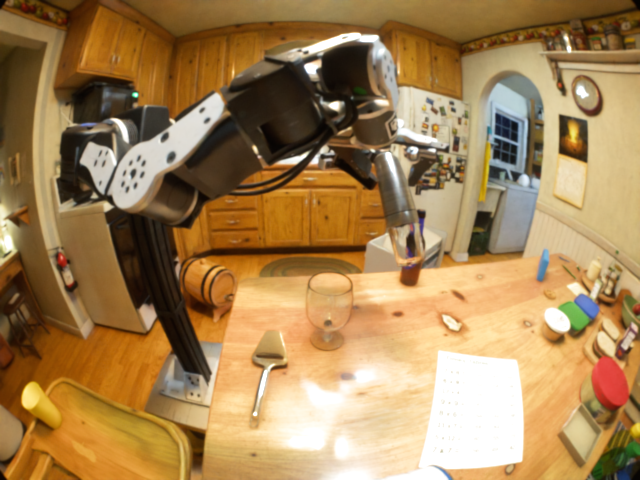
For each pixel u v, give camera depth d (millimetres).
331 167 532
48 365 638
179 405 527
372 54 159
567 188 945
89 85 754
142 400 841
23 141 442
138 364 1060
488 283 696
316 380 407
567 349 343
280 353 445
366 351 476
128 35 865
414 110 1872
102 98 877
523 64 1001
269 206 2230
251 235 2316
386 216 416
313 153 236
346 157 343
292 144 203
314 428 311
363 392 380
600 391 120
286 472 231
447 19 1237
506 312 548
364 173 367
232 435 281
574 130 754
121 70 1001
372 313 591
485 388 340
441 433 275
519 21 699
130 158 156
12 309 458
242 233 2298
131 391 864
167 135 155
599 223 674
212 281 1438
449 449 240
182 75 1834
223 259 2367
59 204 853
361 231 2430
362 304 625
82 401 211
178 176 165
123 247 1086
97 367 901
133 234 404
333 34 1869
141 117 300
